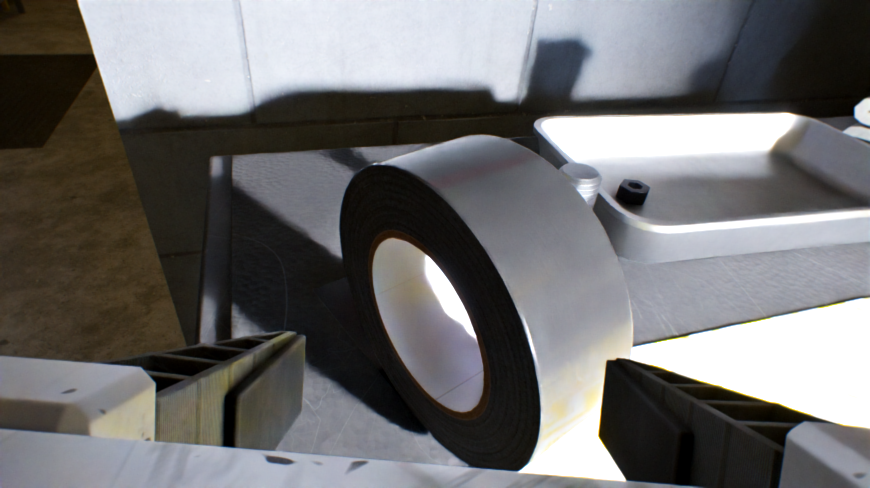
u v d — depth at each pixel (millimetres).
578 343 123
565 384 123
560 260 122
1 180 2043
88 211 1914
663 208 331
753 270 287
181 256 785
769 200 353
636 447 81
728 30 853
